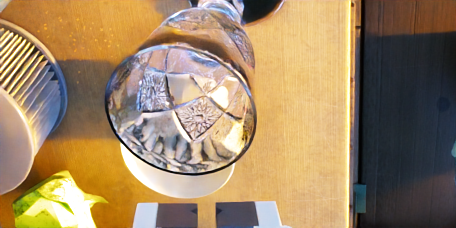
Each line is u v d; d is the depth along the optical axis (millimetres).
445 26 1053
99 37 507
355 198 1222
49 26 509
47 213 530
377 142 1179
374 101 1139
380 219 1264
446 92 1110
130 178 572
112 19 497
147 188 575
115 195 584
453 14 1041
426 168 1192
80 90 534
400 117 1147
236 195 563
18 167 494
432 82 1105
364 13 1065
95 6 494
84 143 561
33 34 515
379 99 1135
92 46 512
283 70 497
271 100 511
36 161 579
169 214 174
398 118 1149
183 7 483
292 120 517
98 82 528
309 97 505
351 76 926
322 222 564
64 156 571
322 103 506
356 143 1189
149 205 179
